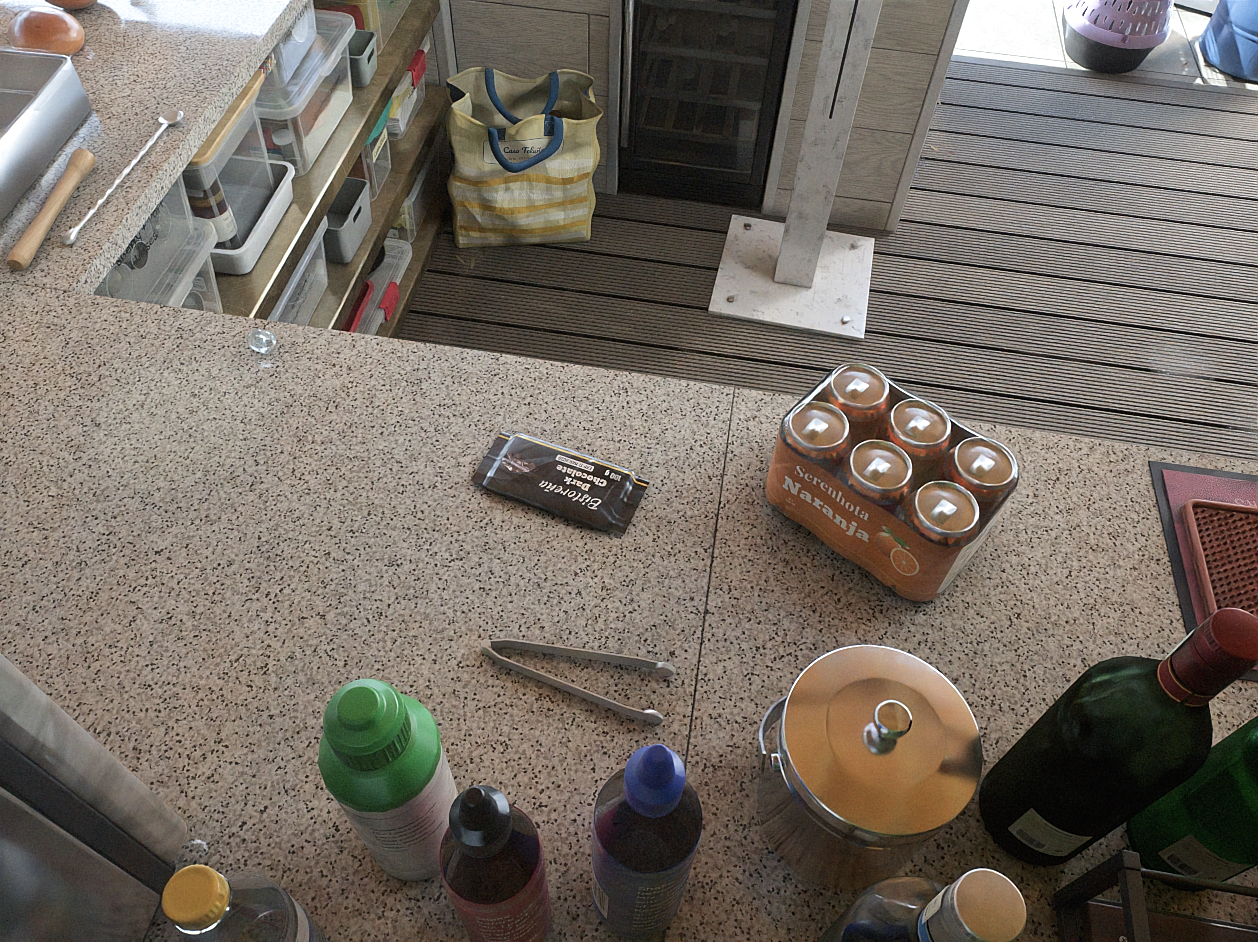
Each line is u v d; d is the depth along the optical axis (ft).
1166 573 3.021
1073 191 9.218
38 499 3.044
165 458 3.158
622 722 2.665
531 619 2.848
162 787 2.515
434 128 7.851
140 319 3.536
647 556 2.994
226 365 3.414
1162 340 8.031
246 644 2.768
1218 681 1.770
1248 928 2.356
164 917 2.328
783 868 2.446
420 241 8.218
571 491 3.081
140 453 3.167
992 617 2.905
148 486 3.089
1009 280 8.411
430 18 7.366
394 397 3.351
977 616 2.905
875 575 2.926
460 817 1.650
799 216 7.646
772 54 7.606
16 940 1.762
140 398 3.309
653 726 2.661
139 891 2.176
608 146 8.521
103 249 3.769
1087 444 3.330
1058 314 8.174
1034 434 3.349
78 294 3.603
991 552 3.047
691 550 3.013
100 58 4.563
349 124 6.364
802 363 7.729
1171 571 3.027
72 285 3.631
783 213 8.788
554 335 7.823
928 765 2.080
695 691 2.732
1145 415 7.529
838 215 8.709
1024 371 7.759
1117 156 9.587
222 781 2.530
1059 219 8.950
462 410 3.326
